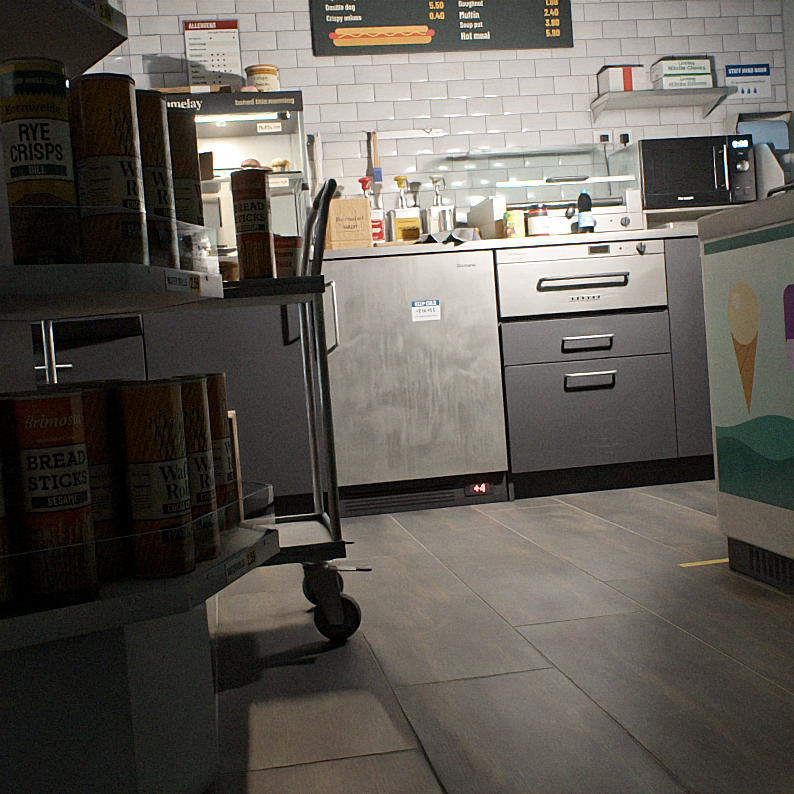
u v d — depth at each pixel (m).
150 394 1.324
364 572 2.977
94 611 1.192
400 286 3.933
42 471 1.182
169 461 1.336
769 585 2.491
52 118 1.228
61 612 1.172
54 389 1.357
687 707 1.744
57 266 1.217
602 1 4.727
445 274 3.957
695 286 4.107
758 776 1.462
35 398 1.177
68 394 1.193
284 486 3.892
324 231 2.234
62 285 1.220
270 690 1.997
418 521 3.755
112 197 1.312
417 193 4.629
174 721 1.438
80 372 3.769
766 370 2.373
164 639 1.425
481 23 4.627
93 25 1.461
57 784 1.271
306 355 2.623
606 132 4.738
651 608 2.369
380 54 4.576
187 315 3.819
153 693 1.382
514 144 4.685
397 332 3.937
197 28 4.460
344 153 4.573
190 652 1.504
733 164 4.390
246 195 2.235
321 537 2.394
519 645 2.164
